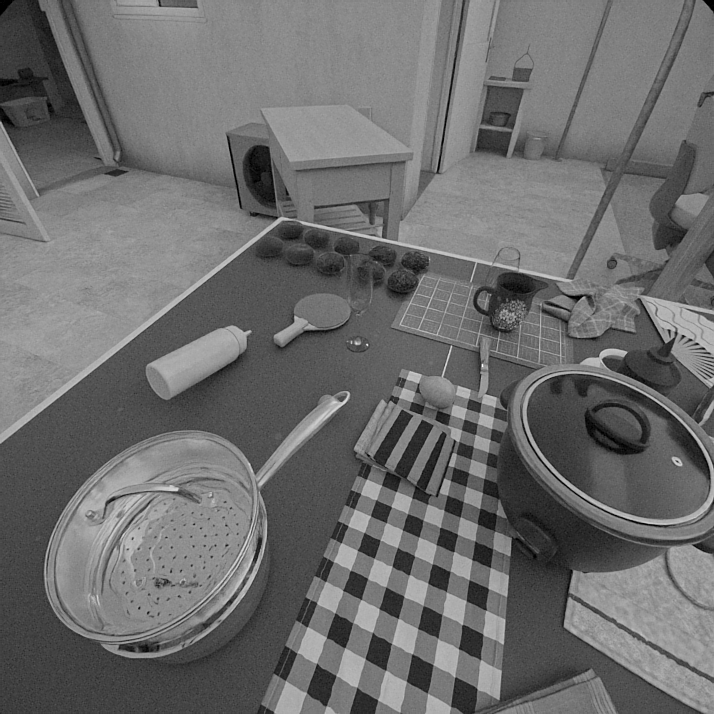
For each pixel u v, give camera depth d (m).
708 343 0.915
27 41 5.489
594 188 3.939
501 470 0.537
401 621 0.490
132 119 3.669
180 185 3.721
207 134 3.445
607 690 0.446
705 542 0.402
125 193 3.538
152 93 3.408
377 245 1.166
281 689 0.439
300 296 1.022
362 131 1.778
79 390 0.763
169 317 0.943
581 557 0.456
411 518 0.588
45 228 2.974
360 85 2.708
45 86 5.614
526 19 4.087
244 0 2.666
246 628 0.481
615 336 0.930
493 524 0.585
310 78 2.810
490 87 4.571
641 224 3.299
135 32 3.121
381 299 1.020
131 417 0.717
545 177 4.158
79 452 0.660
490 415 0.741
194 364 0.713
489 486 0.631
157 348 0.859
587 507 0.398
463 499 0.614
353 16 2.476
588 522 0.399
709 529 0.382
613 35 3.902
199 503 0.386
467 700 0.436
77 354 1.944
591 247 2.958
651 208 2.215
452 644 0.474
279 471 0.643
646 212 3.499
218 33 2.871
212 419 0.719
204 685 0.440
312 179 1.517
